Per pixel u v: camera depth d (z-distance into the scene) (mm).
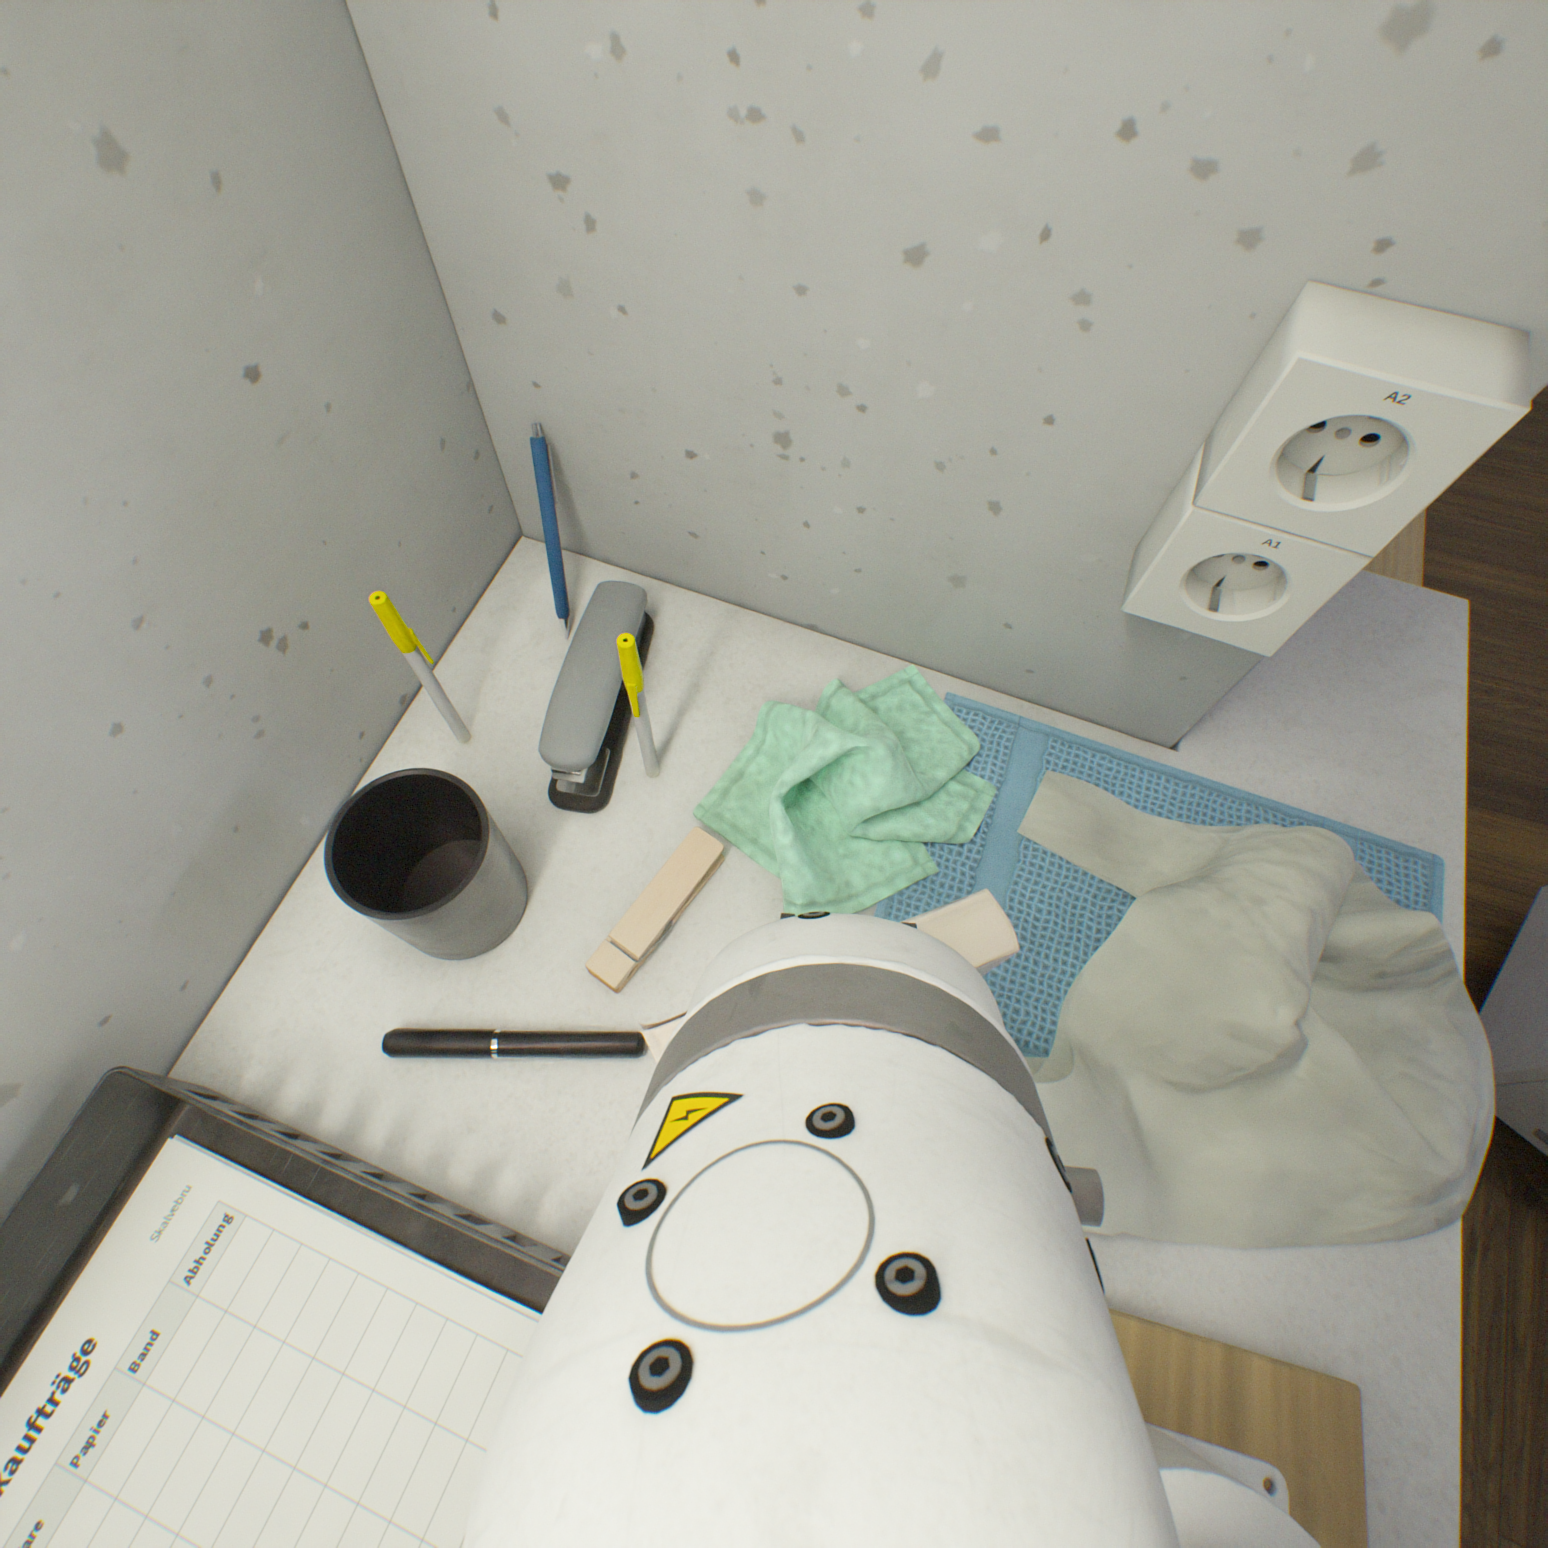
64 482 292
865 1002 141
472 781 520
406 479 467
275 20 308
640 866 498
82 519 303
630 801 517
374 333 406
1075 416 367
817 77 292
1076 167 287
